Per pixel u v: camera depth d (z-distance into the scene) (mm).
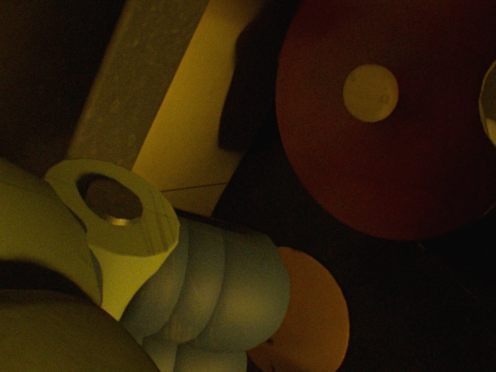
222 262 57
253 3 532
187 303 55
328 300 620
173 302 54
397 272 577
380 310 591
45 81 149
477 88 411
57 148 149
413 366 575
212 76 559
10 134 161
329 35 474
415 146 440
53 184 52
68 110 145
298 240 641
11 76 158
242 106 618
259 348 679
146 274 52
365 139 463
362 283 600
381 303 590
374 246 589
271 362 671
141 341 66
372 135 459
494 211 450
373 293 594
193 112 574
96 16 136
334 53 473
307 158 504
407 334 576
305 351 642
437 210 443
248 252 58
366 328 602
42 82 150
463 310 541
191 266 55
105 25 134
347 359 618
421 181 441
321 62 480
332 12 475
